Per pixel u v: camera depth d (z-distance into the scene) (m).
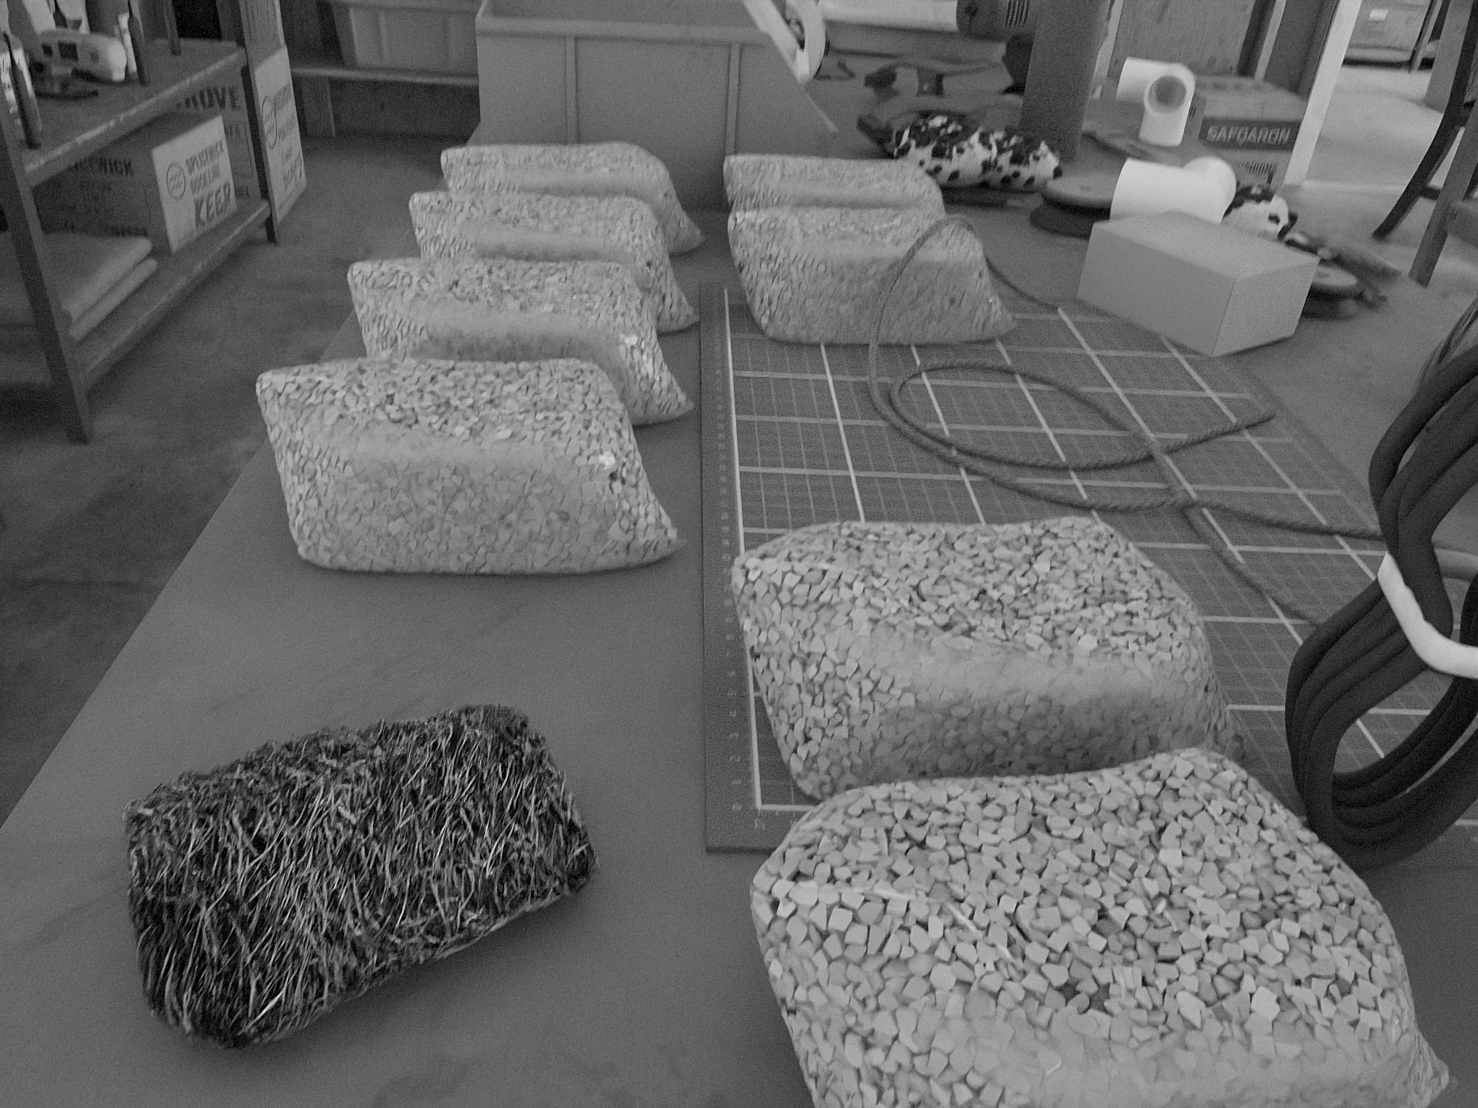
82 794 0.320
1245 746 0.346
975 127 0.875
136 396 2.344
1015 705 0.307
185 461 2.137
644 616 0.407
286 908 0.264
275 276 2.955
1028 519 0.477
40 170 1.981
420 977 0.278
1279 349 0.664
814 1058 0.239
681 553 0.443
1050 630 0.320
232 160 3.166
